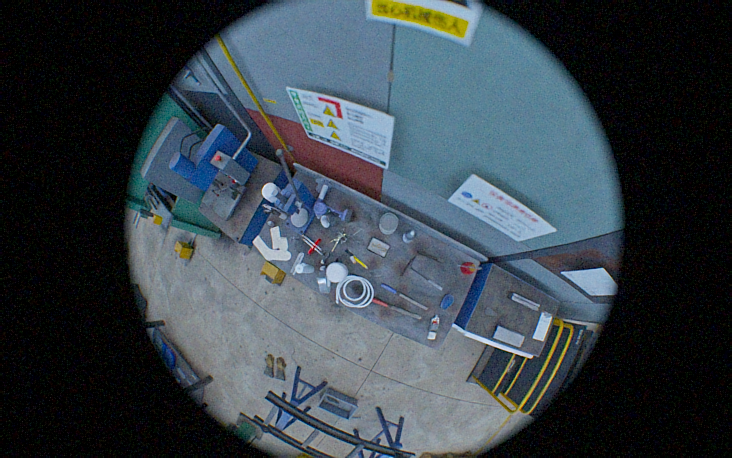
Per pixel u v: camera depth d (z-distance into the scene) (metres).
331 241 1.309
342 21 0.323
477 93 0.383
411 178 0.967
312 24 0.347
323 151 1.147
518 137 0.425
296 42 0.424
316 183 1.408
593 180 0.337
